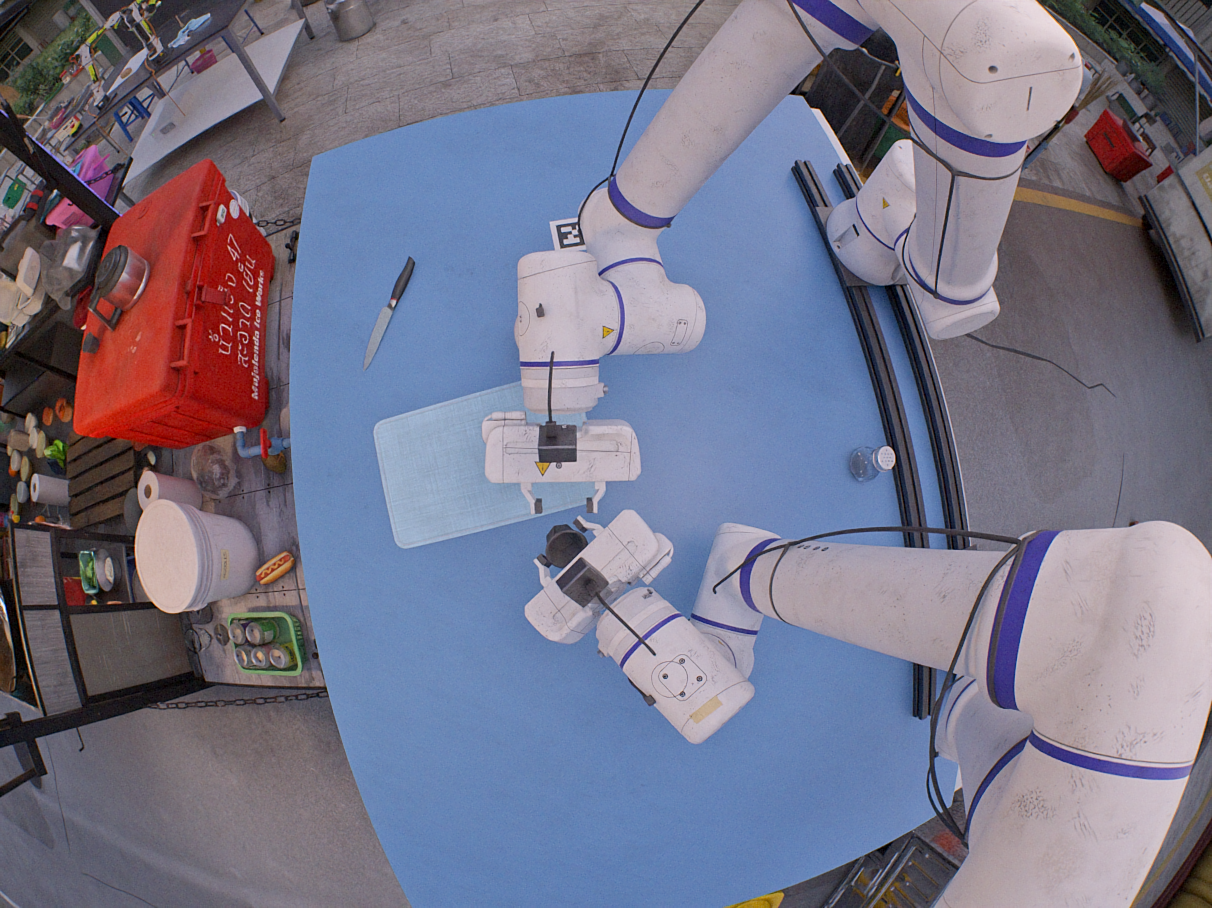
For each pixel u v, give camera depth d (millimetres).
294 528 1299
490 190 953
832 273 920
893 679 774
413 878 697
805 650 792
